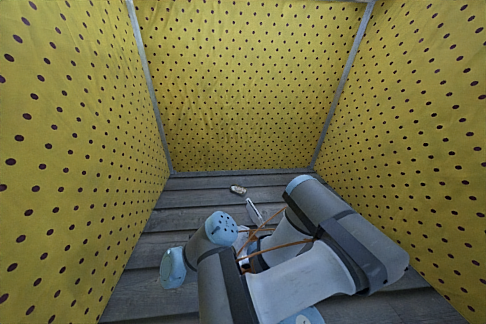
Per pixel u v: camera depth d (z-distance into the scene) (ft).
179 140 2.958
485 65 1.220
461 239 1.370
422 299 1.476
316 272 0.585
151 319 1.330
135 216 1.927
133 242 1.868
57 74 1.042
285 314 0.543
